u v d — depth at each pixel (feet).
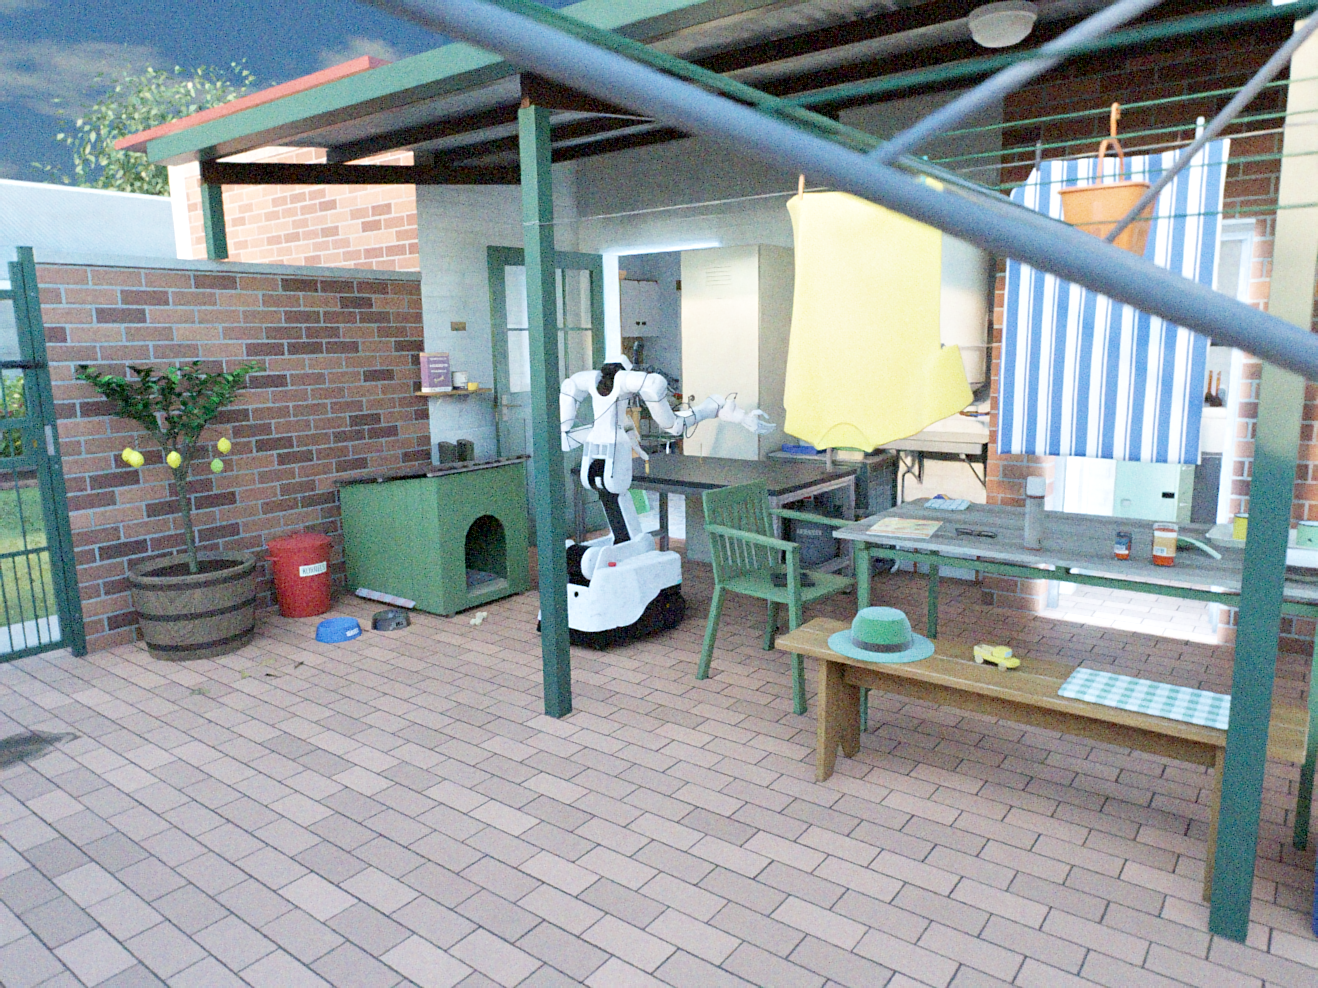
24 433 12.894
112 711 11.653
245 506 15.619
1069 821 8.606
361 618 15.401
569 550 13.727
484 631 14.584
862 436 8.238
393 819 8.877
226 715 11.458
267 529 15.981
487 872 7.960
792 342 8.370
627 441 13.926
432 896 7.630
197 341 14.716
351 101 10.684
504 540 16.909
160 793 9.484
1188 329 2.026
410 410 18.209
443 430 18.926
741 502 12.583
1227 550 9.068
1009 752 10.041
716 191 19.163
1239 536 9.394
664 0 7.874
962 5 9.315
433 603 15.284
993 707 8.628
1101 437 7.049
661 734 10.667
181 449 13.705
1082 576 8.860
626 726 10.905
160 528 14.514
